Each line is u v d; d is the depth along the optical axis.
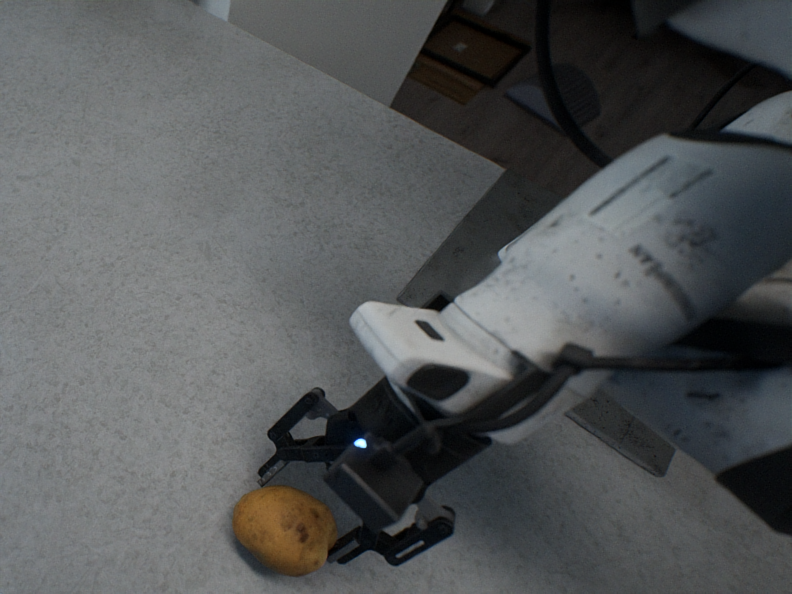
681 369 0.195
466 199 0.575
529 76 1.863
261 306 0.499
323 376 0.461
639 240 0.190
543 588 0.374
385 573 0.379
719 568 0.382
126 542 0.388
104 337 0.479
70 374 0.459
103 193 0.575
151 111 0.649
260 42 0.729
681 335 0.202
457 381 0.229
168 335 0.481
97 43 0.724
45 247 0.534
